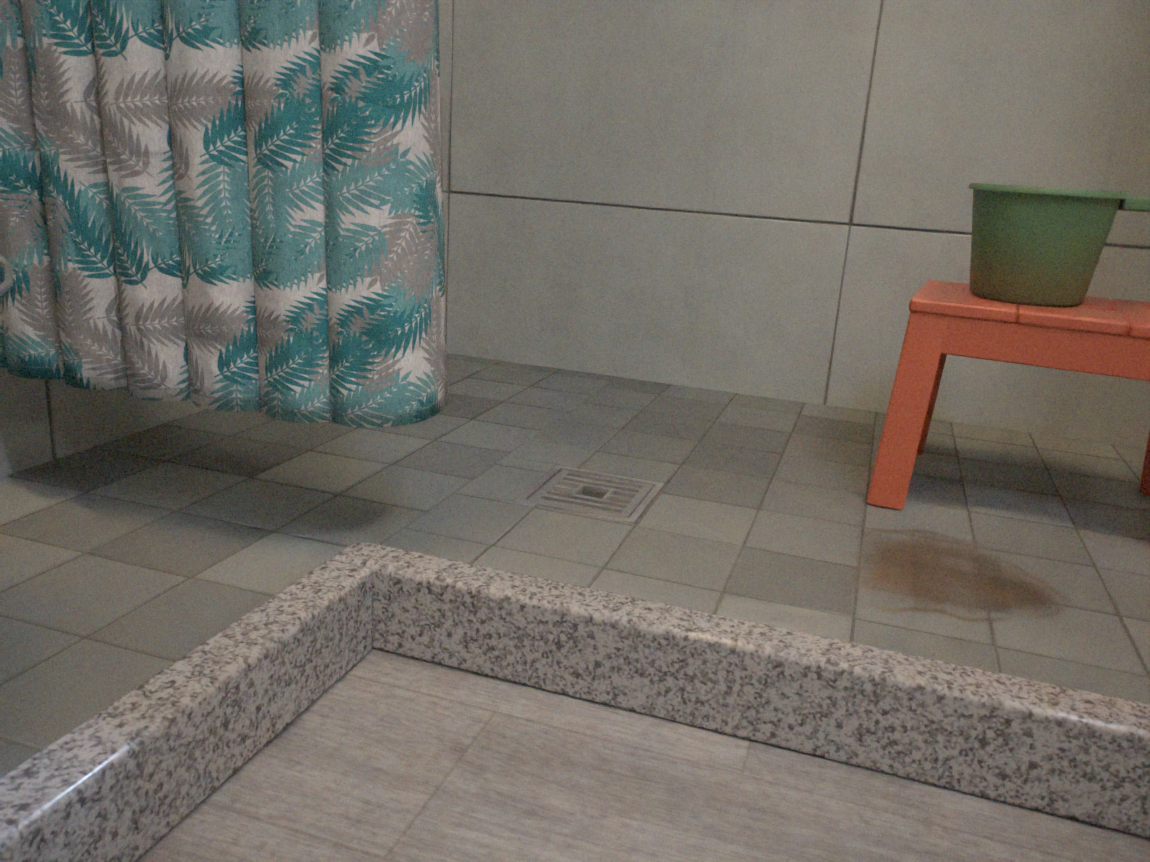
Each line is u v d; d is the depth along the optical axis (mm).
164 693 519
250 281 690
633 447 1083
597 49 1322
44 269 744
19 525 771
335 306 673
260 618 606
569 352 1447
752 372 1364
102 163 701
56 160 697
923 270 1257
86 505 819
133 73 657
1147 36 1117
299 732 607
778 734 619
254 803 541
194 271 686
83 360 742
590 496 961
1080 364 848
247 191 672
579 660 654
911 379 908
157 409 1048
